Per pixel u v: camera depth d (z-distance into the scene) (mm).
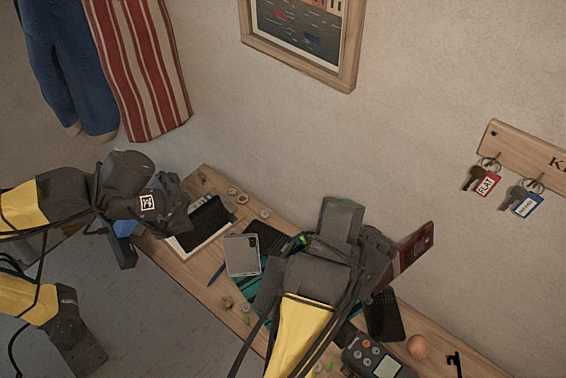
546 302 806
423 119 748
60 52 1328
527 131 639
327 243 606
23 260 2141
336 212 602
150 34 1048
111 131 1603
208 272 1149
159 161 1673
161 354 993
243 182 1319
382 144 846
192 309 1055
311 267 562
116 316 1051
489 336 973
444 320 1051
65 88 1423
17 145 1833
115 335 1023
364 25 717
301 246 1183
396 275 830
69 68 1371
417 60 690
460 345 1015
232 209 1254
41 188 732
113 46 1009
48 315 885
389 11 672
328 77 796
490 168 717
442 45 648
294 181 1129
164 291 1086
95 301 1076
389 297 1076
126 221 819
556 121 603
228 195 1298
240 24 870
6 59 1637
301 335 516
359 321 1057
